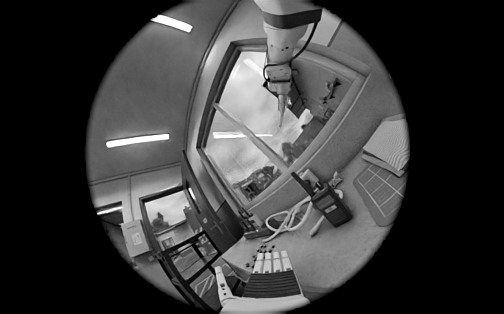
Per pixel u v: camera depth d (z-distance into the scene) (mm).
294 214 316
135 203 858
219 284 60
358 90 227
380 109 139
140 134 975
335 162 332
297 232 243
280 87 303
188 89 1153
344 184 225
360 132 233
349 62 188
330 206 145
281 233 314
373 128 183
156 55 486
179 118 1389
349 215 112
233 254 372
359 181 158
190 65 893
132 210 744
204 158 1376
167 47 503
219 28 622
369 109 180
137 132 914
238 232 1036
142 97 708
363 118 211
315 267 78
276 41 114
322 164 378
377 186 86
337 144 318
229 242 684
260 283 56
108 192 536
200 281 802
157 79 718
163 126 1246
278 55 157
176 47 576
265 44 485
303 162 520
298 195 479
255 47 547
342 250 68
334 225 133
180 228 5969
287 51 136
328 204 148
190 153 1718
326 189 155
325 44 205
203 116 1145
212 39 732
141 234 571
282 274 67
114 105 421
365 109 194
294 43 109
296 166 554
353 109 236
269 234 364
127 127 733
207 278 890
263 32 383
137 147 1029
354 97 255
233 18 486
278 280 56
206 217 943
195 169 1646
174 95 1061
